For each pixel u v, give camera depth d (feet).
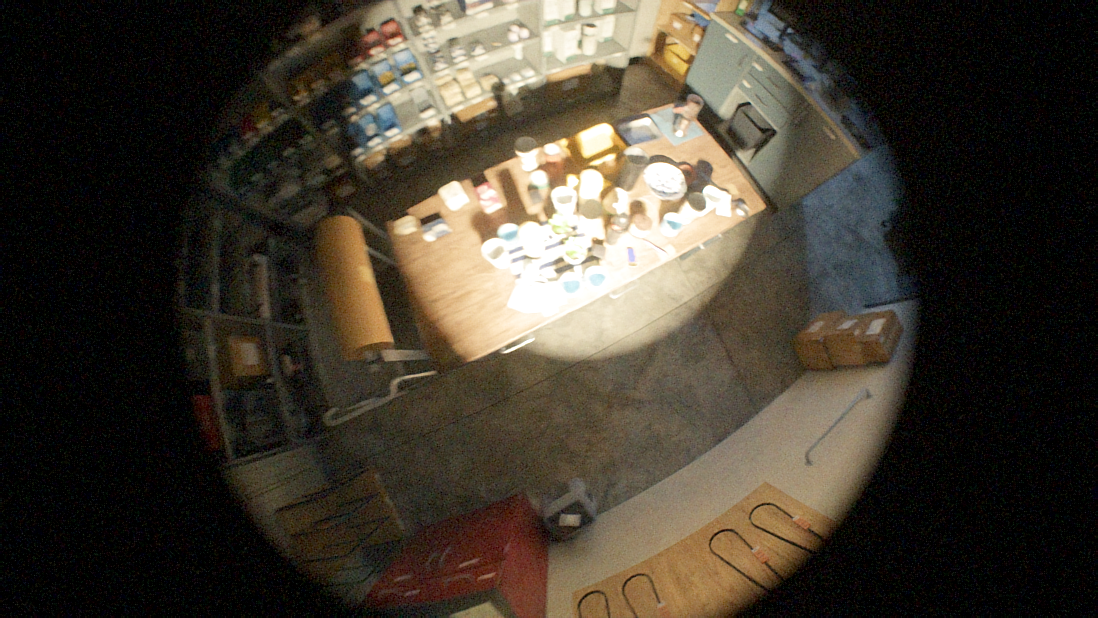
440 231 3.576
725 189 3.733
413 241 3.712
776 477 3.433
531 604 2.784
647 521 4.276
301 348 5.952
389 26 3.874
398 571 3.340
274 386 4.291
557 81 6.746
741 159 7.022
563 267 3.524
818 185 4.904
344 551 4.385
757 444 4.566
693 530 3.463
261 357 4.374
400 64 4.946
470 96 6.019
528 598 2.838
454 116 7.455
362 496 5.287
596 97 7.768
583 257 3.545
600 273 3.366
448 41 5.243
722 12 4.715
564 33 5.358
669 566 2.936
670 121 4.074
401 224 3.686
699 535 3.232
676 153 3.908
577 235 3.621
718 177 3.787
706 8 5.227
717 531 3.001
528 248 3.074
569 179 3.485
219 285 4.357
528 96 7.520
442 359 3.312
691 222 3.616
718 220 3.612
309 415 5.183
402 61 4.904
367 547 4.818
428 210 3.820
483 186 3.494
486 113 6.842
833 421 3.573
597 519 5.069
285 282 6.431
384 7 3.809
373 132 5.900
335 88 4.575
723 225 3.591
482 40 5.157
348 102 4.895
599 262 3.526
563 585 3.475
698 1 5.361
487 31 5.262
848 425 3.208
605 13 5.048
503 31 5.224
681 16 6.286
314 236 7.193
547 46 5.962
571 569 3.820
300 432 4.707
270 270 5.323
